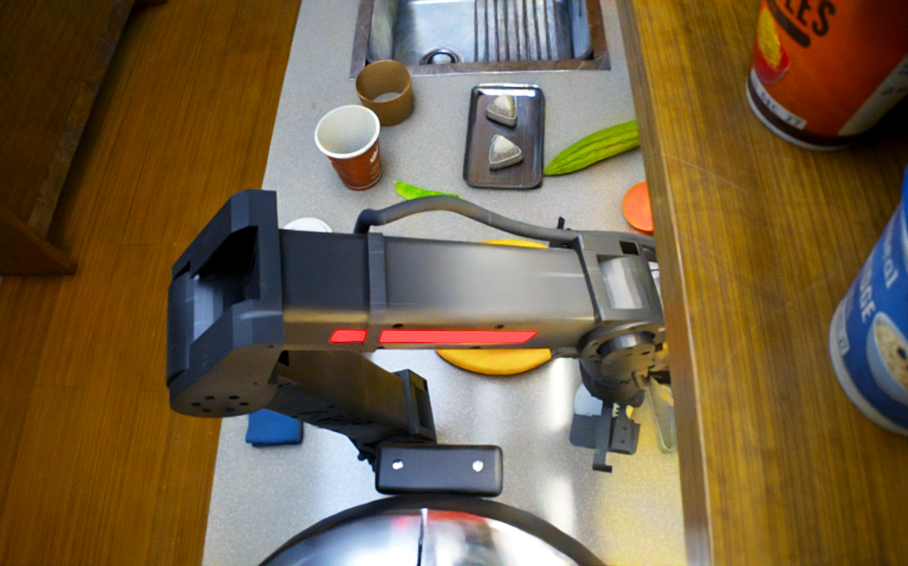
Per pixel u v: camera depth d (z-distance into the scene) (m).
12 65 1.662
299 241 0.321
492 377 0.708
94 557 1.550
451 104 0.884
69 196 2.097
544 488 0.649
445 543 0.343
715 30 0.272
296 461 0.690
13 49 1.661
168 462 1.646
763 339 0.209
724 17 0.275
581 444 0.557
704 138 0.247
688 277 0.222
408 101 0.855
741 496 0.187
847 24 0.176
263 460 0.695
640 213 0.726
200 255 0.339
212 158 2.085
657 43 0.272
